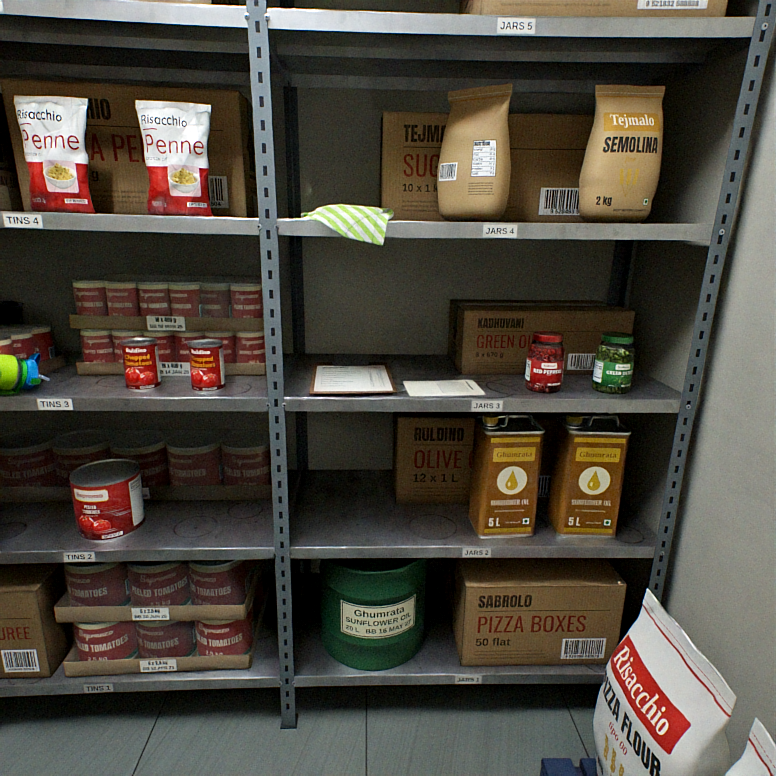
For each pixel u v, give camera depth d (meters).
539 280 1.632
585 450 1.337
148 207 1.172
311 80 1.447
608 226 1.148
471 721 1.518
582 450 1.337
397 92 1.476
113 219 1.111
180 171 1.143
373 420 1.740
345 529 1.420
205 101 1.240
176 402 1.224
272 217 1.117
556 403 1.256
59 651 1.478
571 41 1.167
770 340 1.090
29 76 1.440
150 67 1.424
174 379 1.357
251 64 1.039
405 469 1.523
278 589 1.368
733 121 1.210
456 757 1.418
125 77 1.432
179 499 1.555
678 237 1.160
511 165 1.316
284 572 1.355
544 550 1.366
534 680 1.478
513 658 1.488
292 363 1.532
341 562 1.439
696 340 1.222
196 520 1.454
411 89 1.461
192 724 1.499
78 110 1.121
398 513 1.503
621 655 1.163
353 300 1.629
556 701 1.588
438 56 1.228
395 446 1.558
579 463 1.347
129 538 1.370
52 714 1.531
